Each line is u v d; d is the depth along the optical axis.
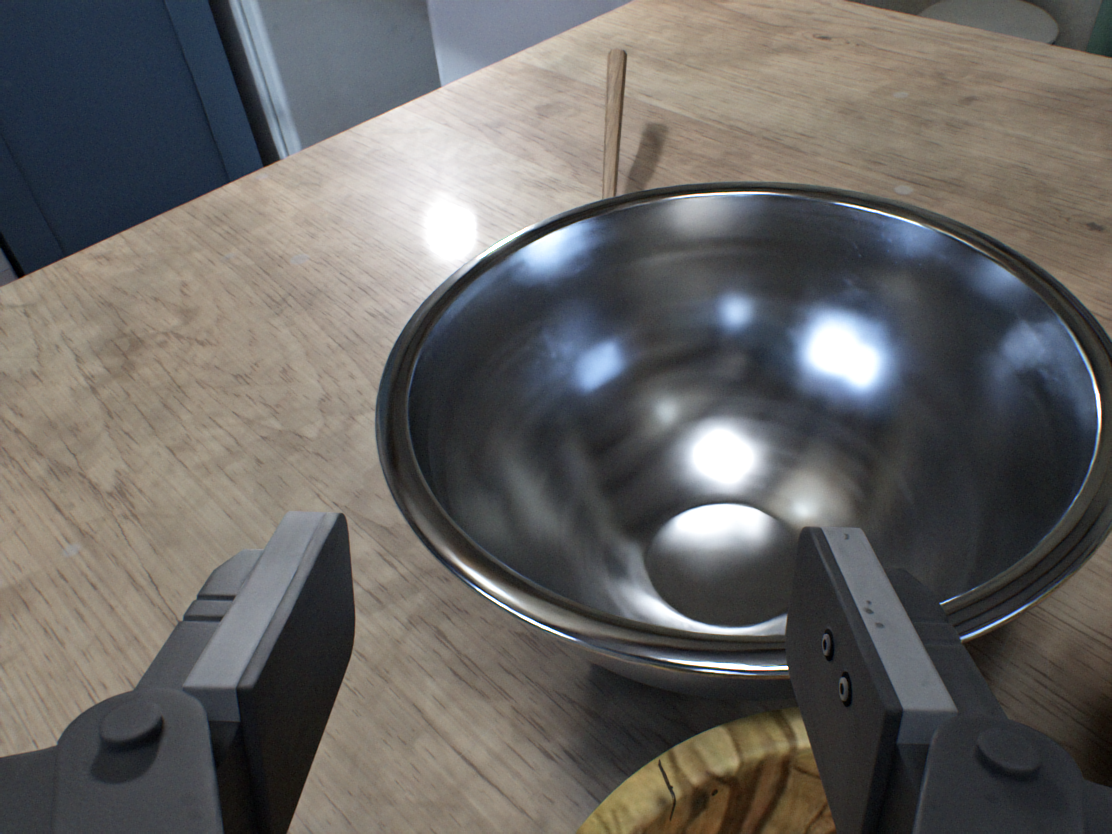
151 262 0.575
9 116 1.481
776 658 0.216
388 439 0.283
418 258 0.548
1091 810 0.081
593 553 0.361
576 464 0.380
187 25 1.596
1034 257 0.490
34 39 1.457
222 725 0.089
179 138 1.681
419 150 0.650
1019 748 0.079
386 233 0.572
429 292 0.521
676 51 0.732
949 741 0.082
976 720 0.084
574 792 0.303
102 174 1.618
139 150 1.643
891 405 0.366
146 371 0.493
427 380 0.318
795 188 0.367
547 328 0.376
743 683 0.246
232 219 0.604
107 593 0.384
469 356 0.346
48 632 0.372
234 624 0.097
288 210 0.606
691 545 0.371
